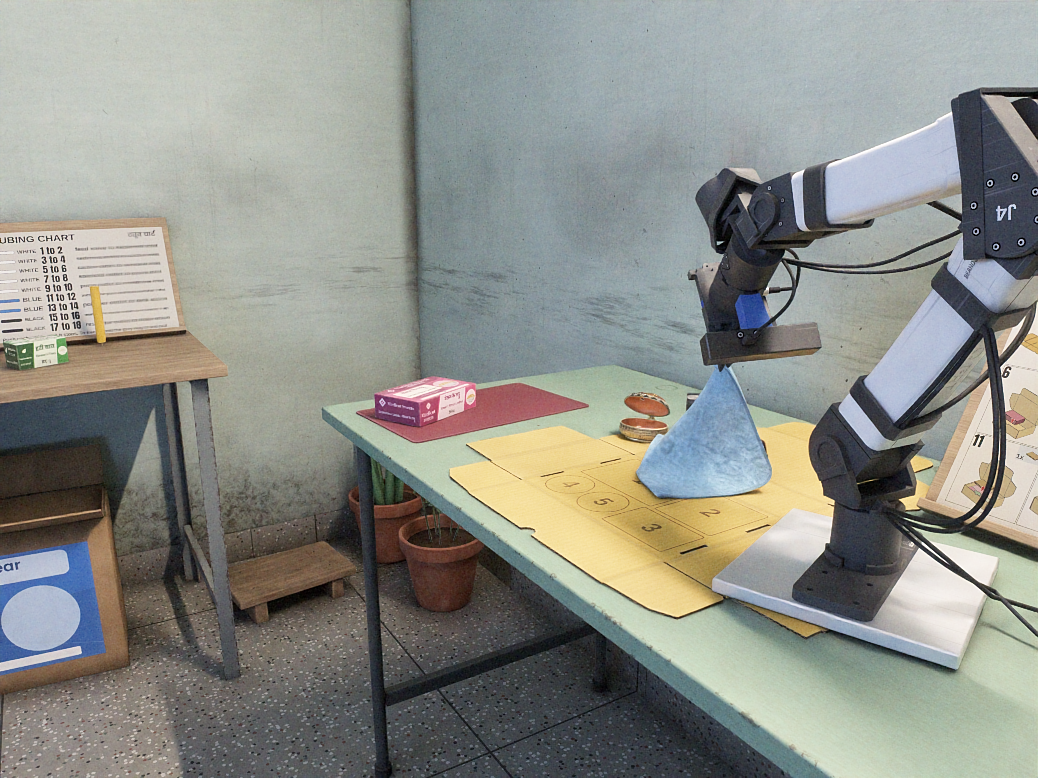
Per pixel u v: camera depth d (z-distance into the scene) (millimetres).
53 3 1870
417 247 2526
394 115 2396
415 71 2375
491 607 2156
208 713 1700
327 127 2297
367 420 1273
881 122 1101
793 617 670
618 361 1703
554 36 1745
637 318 1629
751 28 1274
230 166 2177
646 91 1513
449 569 2070
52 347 1644
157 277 2009
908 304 1104
